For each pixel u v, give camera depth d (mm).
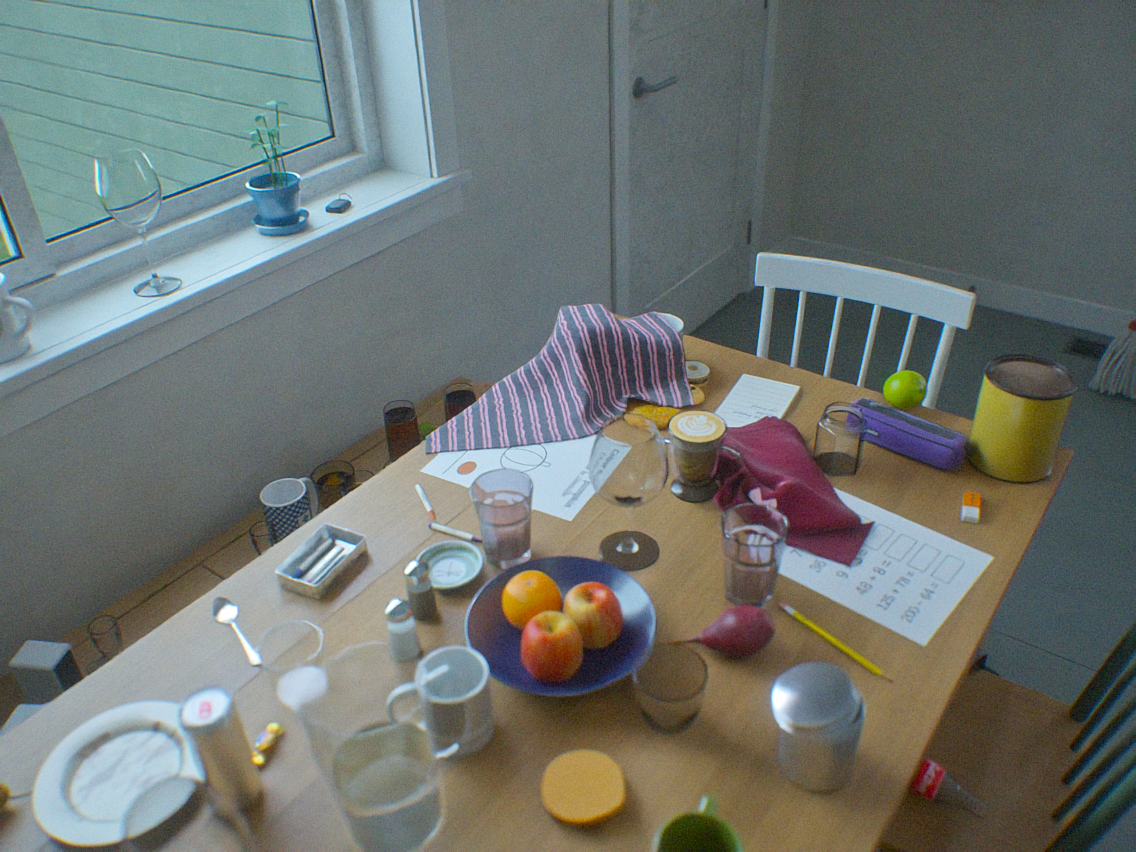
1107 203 3146
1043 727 1458
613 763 1065
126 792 1073
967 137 3311
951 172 3399
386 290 2127
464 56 2099
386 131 2144
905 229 3598
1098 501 2598
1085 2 2920
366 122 2115
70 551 1687
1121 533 2488
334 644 1257
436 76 2028
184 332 1723
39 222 1620
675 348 1700
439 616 1292
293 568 1375
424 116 2058
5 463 1542
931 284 1798
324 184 2074
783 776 1067
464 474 1552
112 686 1211
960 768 1405
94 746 1122
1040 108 3132
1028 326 3409
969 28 3146
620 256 2855
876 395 1700
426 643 1252
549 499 1490
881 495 1468
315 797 1067
